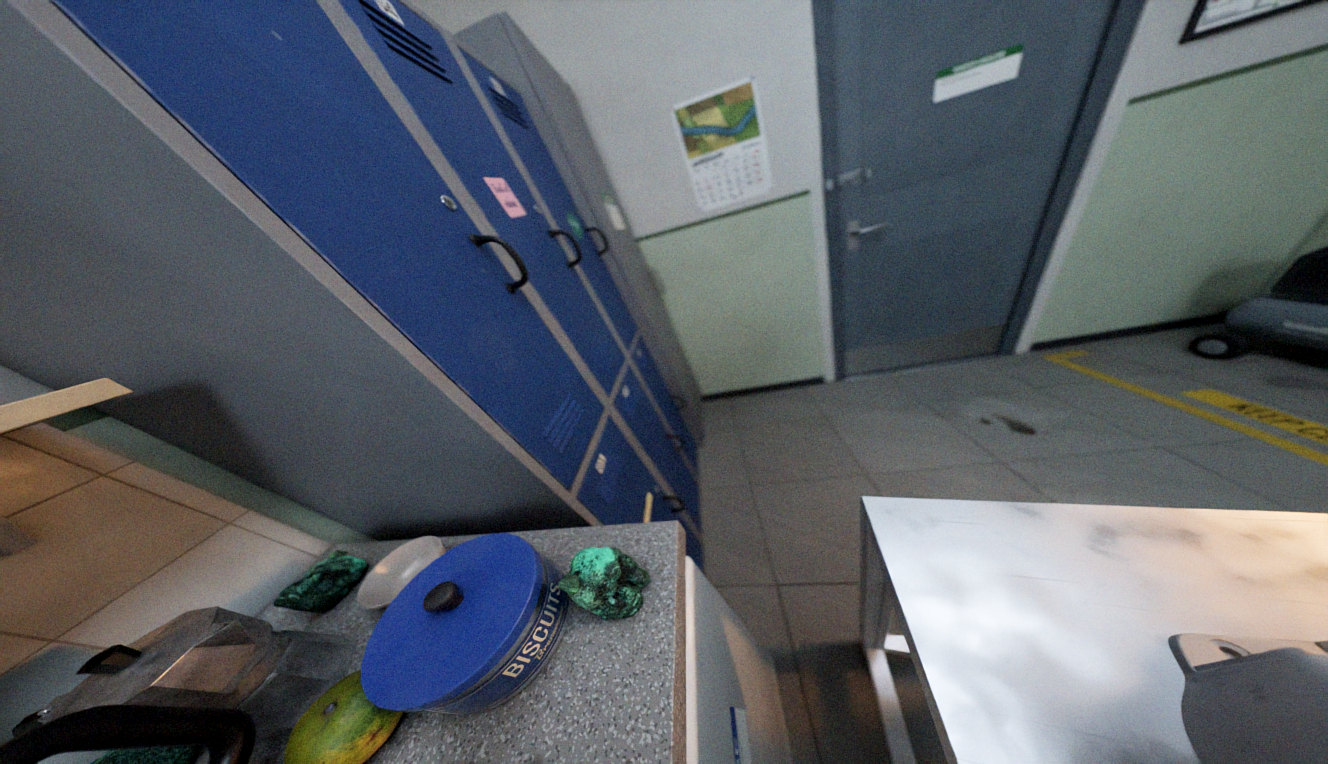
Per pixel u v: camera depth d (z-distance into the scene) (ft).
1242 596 0.783
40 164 0.684
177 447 1.408
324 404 1.152
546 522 1.677
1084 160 3.886
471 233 1.459
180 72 0.694
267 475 1.526
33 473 1.111
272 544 1.577
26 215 0.759
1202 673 0.669
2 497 1.055
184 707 0.793
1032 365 5.275
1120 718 0.673
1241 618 0.752
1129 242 4.406
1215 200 4.038
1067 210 4.228
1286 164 3.769
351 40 1.150
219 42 0.776
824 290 5.117
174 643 0.885
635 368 3.294
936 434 4.508
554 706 0.894
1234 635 0.732
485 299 1.413
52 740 0.628
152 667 0.835
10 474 1.077
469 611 0.956
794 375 6.287
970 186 4.178
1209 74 3.337
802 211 4.400
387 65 1.280
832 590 3.123
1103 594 0.849
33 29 0.544
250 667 0.958
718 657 1.311
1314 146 3.652
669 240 4.758
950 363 5.876
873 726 2.299
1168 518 0.961
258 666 0.976
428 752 0.874
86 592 1.134
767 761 1.542
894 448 4.475
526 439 1.390
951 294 5.126
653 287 4.994
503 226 1.733
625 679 0.908
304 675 1.041
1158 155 3.786
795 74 3.524
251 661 0.962
